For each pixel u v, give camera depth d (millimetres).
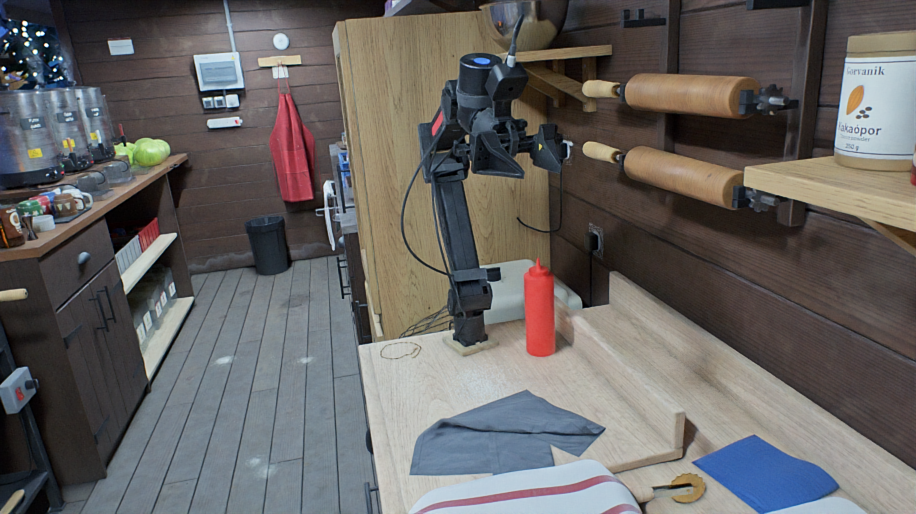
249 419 2607
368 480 2163
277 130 4391
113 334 2547
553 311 1094
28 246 2009
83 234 2388
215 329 3577
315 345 3265
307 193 4463
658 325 1155
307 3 4235
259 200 4566
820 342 782
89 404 2231
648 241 1187
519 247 1728
